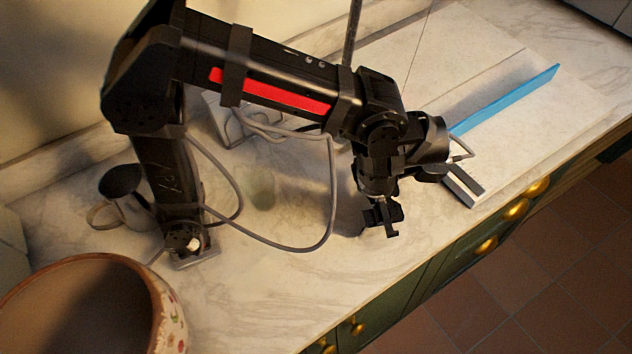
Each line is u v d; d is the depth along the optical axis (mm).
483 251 1137
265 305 619
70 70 655
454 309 1473
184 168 461
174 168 451
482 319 1450
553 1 1035
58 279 486
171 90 342
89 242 693
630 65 890
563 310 1459
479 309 1470
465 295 1501
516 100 789
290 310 613
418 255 656
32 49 603
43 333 503
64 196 749
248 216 710
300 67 371
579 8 981
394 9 972
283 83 359
